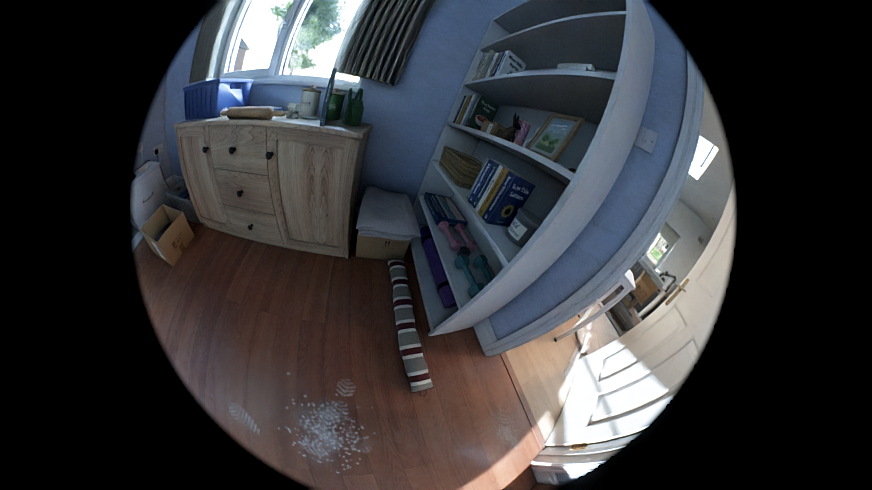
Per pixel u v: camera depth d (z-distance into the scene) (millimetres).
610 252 320
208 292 236
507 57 489
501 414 357
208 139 219
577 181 247
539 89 411
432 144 1038
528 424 275
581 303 362
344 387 351
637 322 1129
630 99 136
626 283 489
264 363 240
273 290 525
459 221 984
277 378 227
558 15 231
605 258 333
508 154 787
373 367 481
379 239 918
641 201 233
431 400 412
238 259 493
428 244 1072
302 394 235
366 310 710
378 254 996
